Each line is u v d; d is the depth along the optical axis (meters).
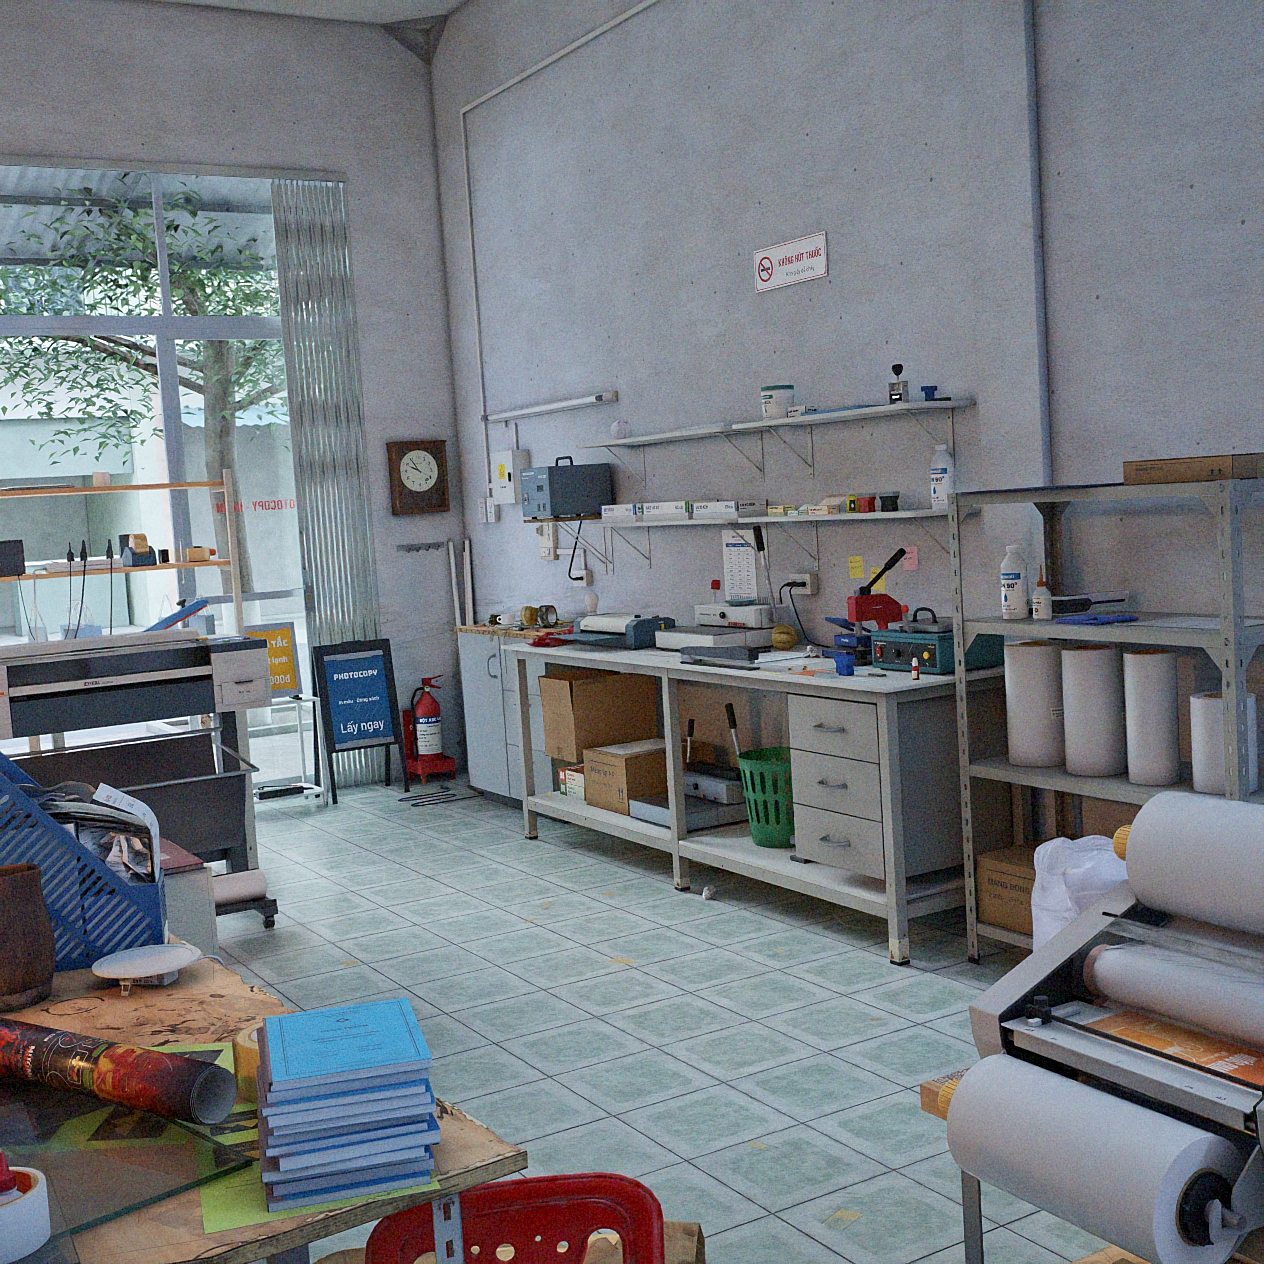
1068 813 4.542
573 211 6.774
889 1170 3.096
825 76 5.238
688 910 5.120
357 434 7.737
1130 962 2.065
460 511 8.050
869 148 5.083
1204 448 4.073
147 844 2.241
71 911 2.204
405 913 5.311
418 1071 1.438
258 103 7.426
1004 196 4.539
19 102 6.878
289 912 5.425
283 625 7.311
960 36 4.683
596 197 6.596
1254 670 4.007
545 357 7.121
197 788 4.981
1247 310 3.922
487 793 7.255
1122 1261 2.317
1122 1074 1.894
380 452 7.812
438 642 8.014
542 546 7.263
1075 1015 2.069
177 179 8.081
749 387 5.783
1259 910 1.952
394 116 7.781
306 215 7.564
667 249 6.167
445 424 7.988
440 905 5.389
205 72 7.292
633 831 5.606
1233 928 2.032
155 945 2.193
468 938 4.954
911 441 5.046
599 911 5.178
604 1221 1.707
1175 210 4.079
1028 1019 2.065
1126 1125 1.784
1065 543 4.520
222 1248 1.333
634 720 6.226
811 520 5.539
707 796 5.620
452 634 8.053
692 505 5.879
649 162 6.217
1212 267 3.998
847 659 4.590
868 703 4.410
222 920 5.374
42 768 5.077
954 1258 2.731
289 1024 1.557
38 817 2.186
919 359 4.976
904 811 4.429
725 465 5.966
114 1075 1.621
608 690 6.148
